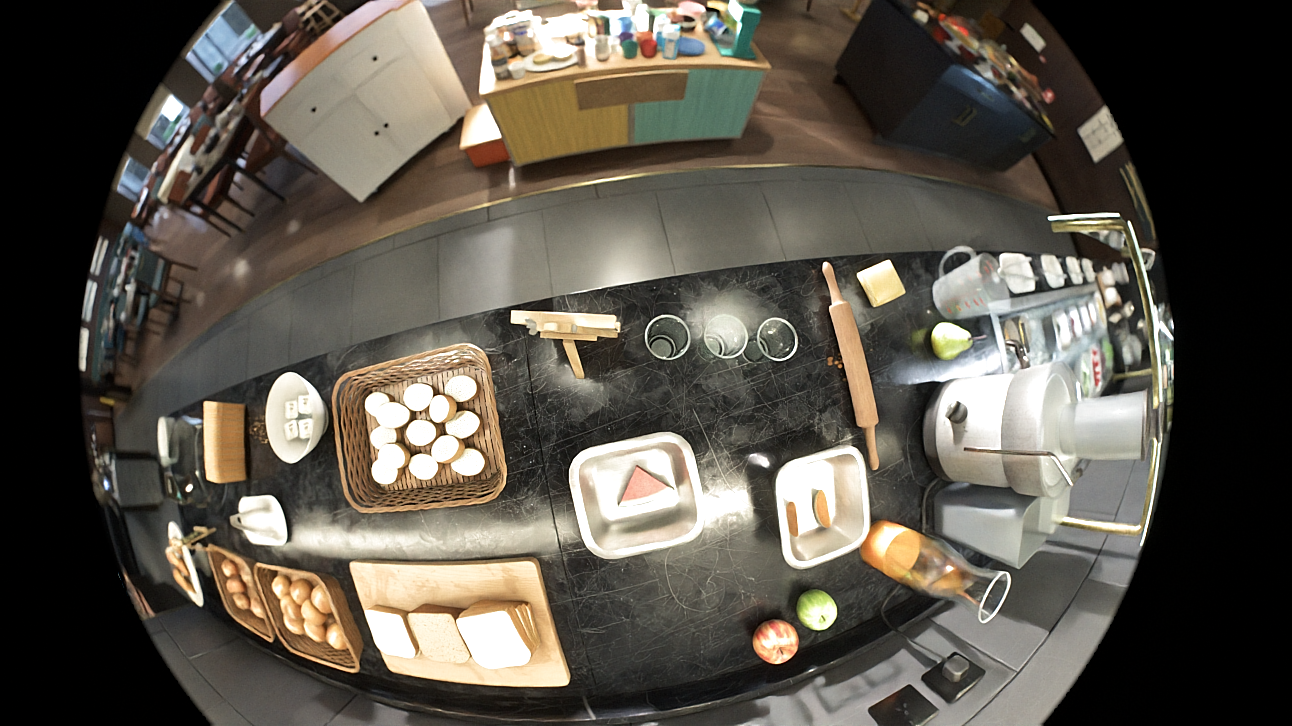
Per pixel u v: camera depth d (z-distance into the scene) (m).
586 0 0.962
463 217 1.507
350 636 0.382
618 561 0.453
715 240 1.486
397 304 1.445
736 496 0.466
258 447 0.467
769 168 1.552
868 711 0.242
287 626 0.364
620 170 1.540
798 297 0.509
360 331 1.427
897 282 0.492
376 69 0.912
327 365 0.493
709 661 0.426
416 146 1.451
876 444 0.475
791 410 0.484
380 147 1.283
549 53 0.992
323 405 0.459
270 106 0.630
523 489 0.467
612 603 0.443
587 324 0.340
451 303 1.444
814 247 1.487
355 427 0.454
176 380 1.379
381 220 1.515
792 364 0.494
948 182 1.595
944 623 0.331
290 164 1.631
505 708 0.378
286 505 0.452
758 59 1.030
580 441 0.478
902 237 1.510
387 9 0.691
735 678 0.402
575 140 1.382
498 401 0.485
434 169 1.558
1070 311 0.550
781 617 0.436
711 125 1.396
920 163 1.605
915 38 0.856
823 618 0.381
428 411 0.478
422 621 0.383
